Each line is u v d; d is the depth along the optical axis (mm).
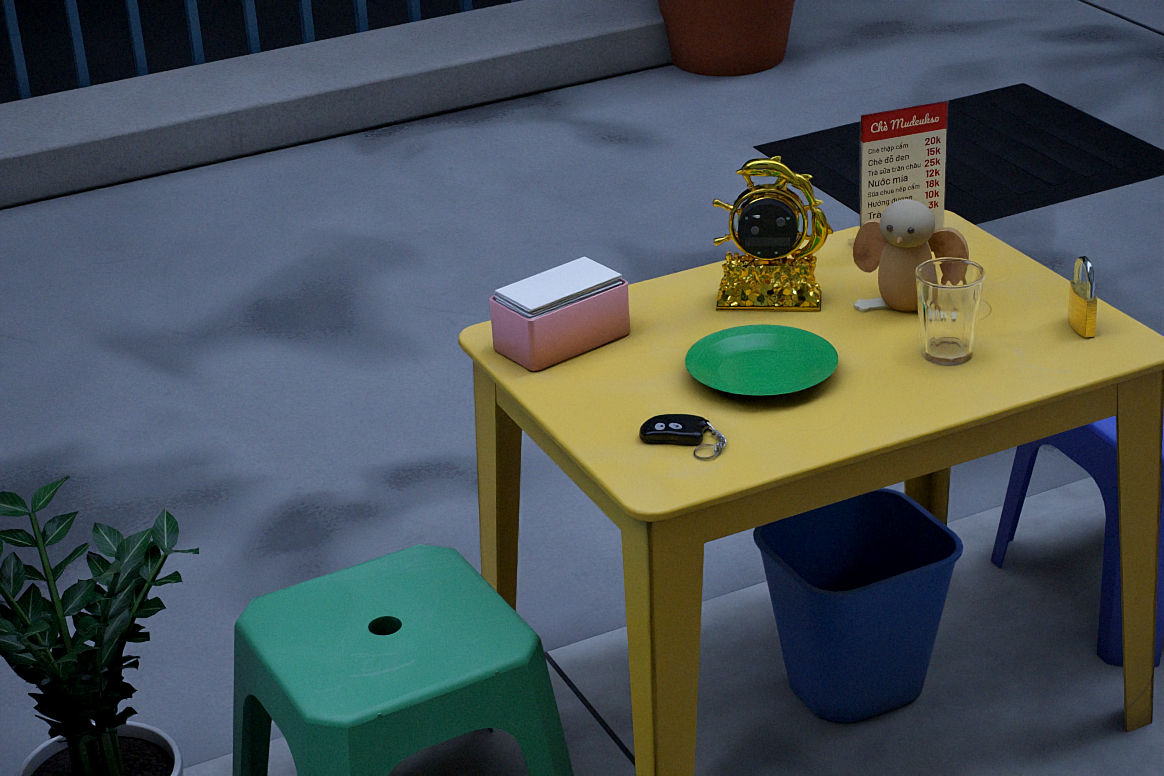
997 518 2721
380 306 3369
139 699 2473
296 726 2024
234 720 2204
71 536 2801
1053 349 2136
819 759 2309
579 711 2407
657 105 4092
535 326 2125
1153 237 3447
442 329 3285
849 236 2402
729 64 4197
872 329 2195
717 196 3687
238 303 3406
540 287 2164
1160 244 3422
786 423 2031
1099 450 2393
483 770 2322
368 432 3008
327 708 2001
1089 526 2693
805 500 1995
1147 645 2282
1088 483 2784
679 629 1986
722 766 2307
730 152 3862
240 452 2977
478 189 3770
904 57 4258
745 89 4144
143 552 2007
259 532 2786
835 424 2024
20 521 2842
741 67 4203
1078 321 2156
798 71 4218
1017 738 2323
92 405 3124
